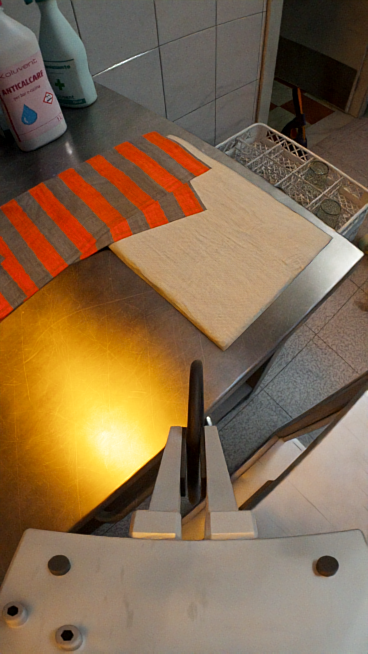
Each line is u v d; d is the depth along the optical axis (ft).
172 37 2.357
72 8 1.694
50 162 1.700
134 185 1.546
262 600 0.232
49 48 1.512
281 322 1.289
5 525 1.051
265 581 0.249
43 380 1.249
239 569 0.261
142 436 1.159
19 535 1.038
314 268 1.370
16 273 1.425
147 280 1.365
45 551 0.273
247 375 1.253
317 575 0.248
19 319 1.350
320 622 0.208
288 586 0.242
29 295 1.383
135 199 1.517
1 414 1.205
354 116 5.942
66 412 1.200
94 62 2.129
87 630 0.207
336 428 1.179
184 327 1.300
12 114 1.505
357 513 1.060
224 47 2.768
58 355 1.283
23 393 1.233
